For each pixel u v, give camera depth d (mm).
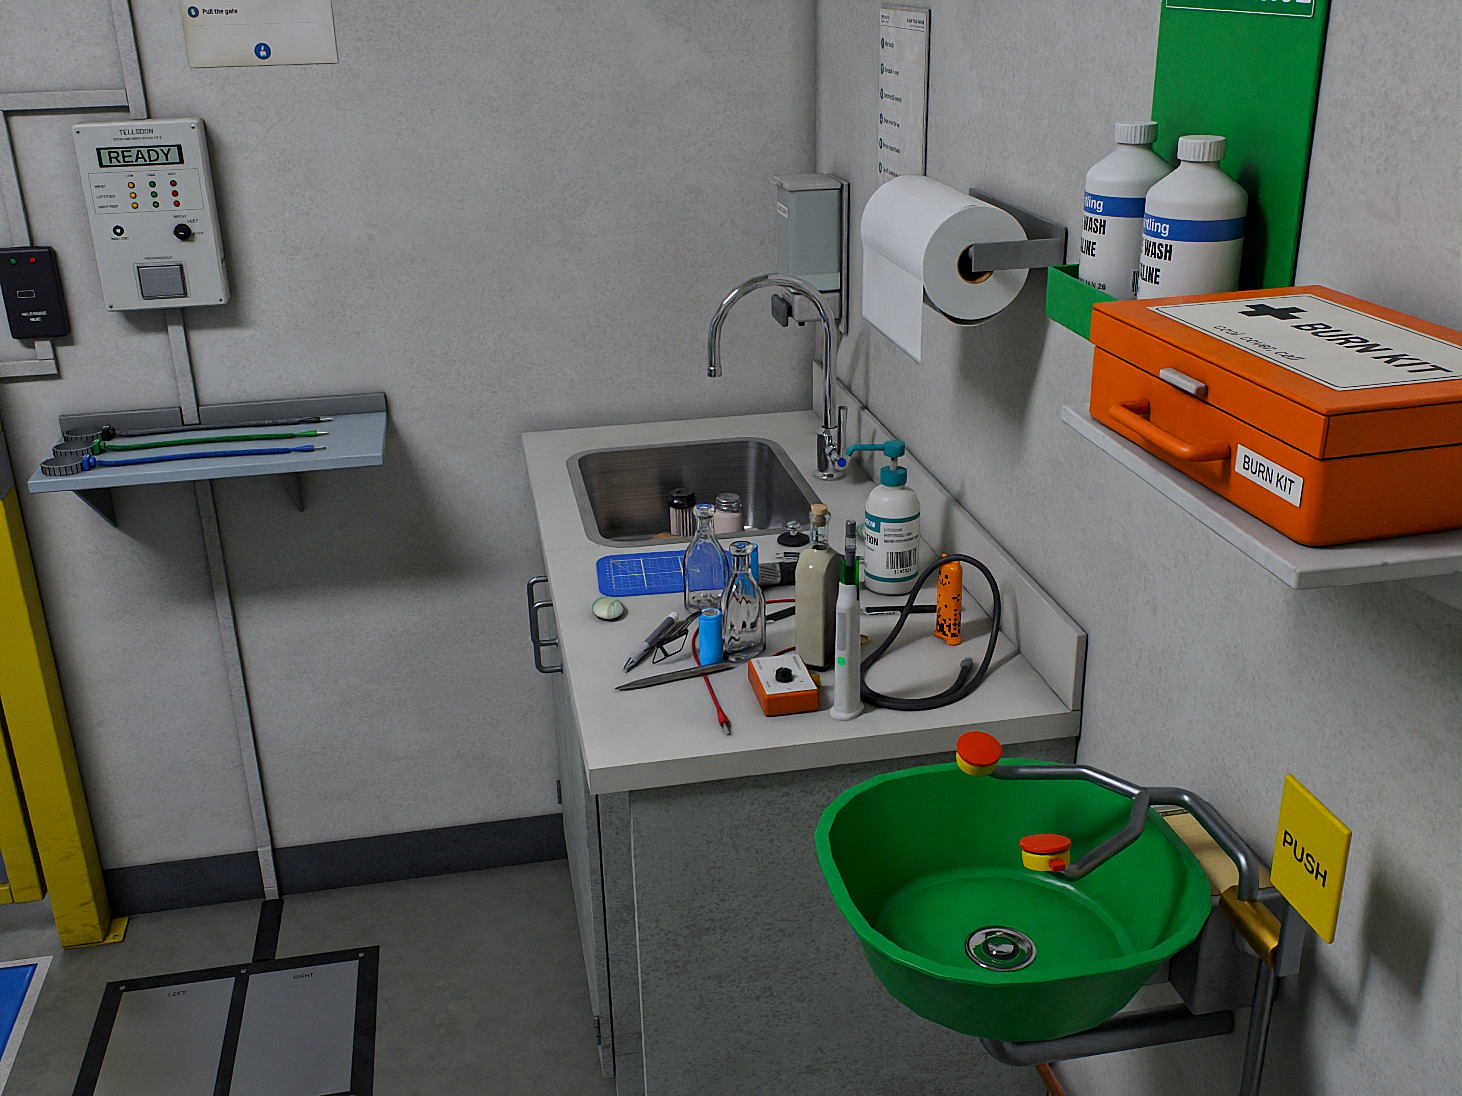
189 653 2500
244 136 2206
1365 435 734
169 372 2316
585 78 2272
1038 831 1279
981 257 1429
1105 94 1331
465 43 2218
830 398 2148
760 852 1508
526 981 2465
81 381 2295
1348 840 928
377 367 2378
